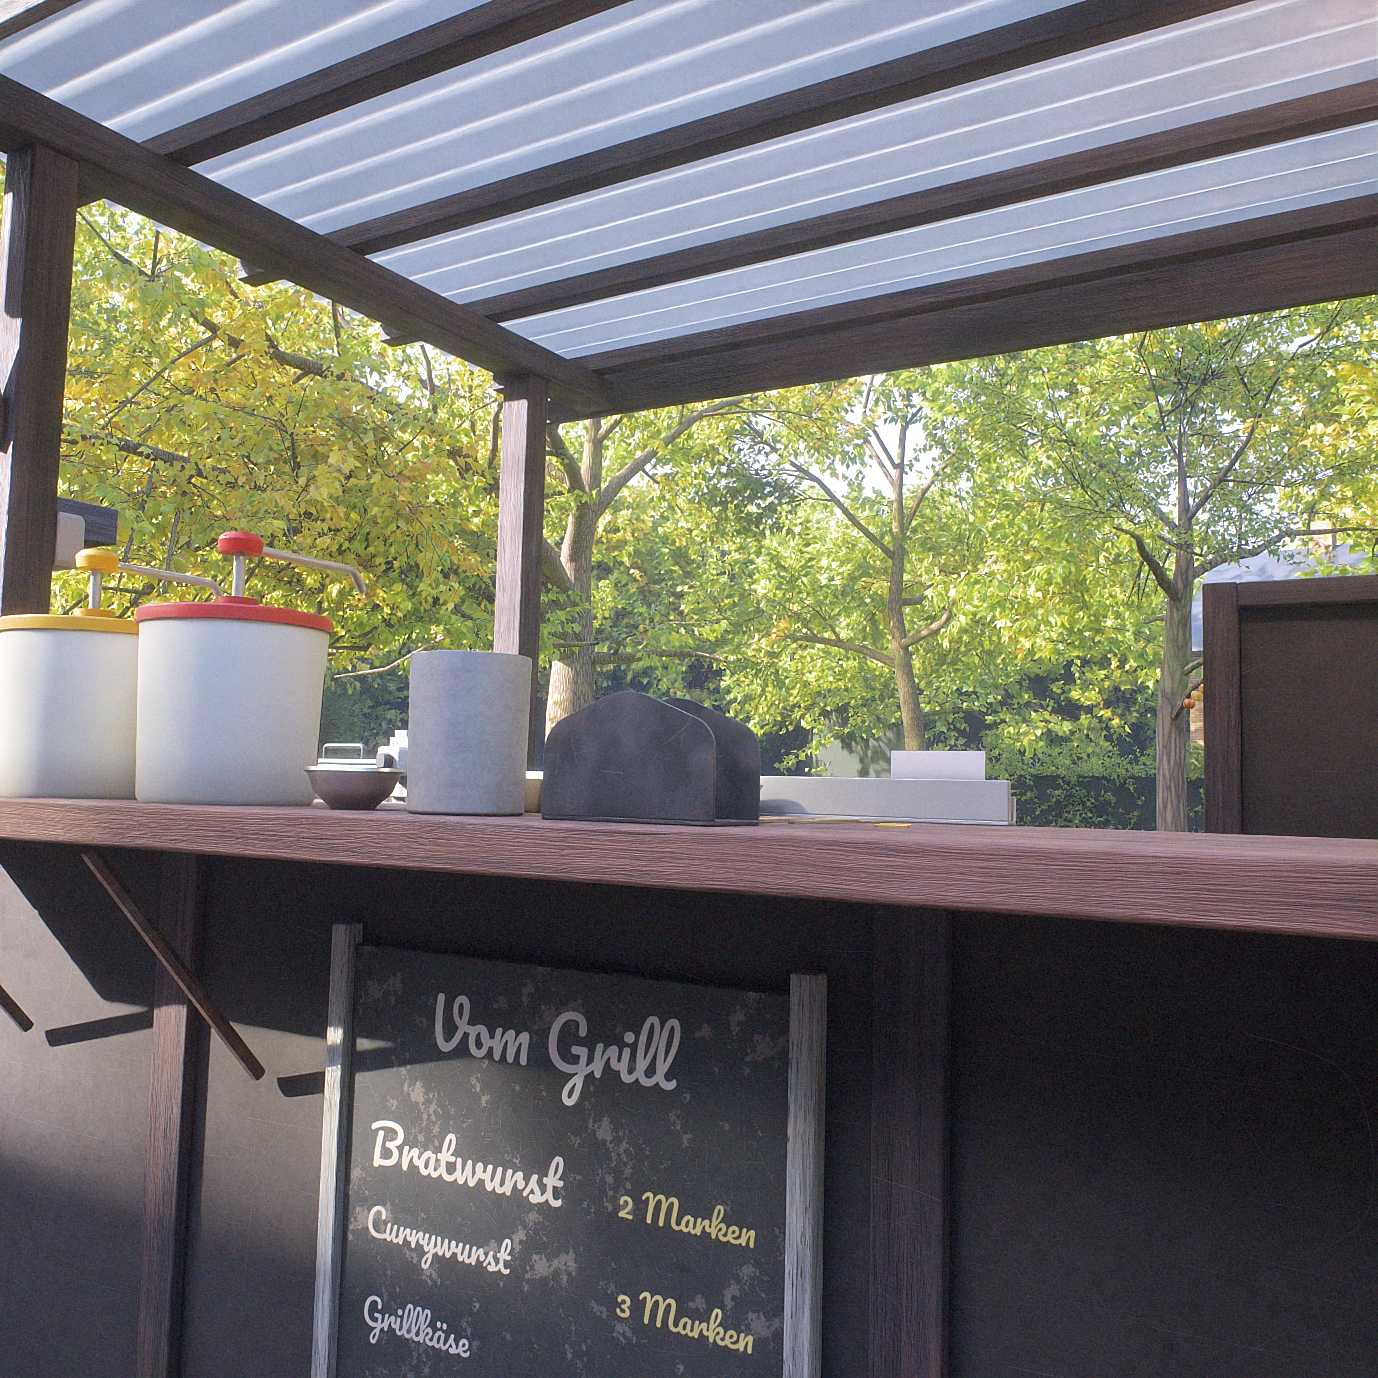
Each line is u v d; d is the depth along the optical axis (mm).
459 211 2097
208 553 16319
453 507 16116
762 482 33183
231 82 1848
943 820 1146
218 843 1065
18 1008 1555
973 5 1596
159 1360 1392
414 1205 1228
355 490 13286
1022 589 27694
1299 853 678
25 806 1212
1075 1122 929
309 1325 1305
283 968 1369
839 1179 1019
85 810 1163
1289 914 641
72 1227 1517
